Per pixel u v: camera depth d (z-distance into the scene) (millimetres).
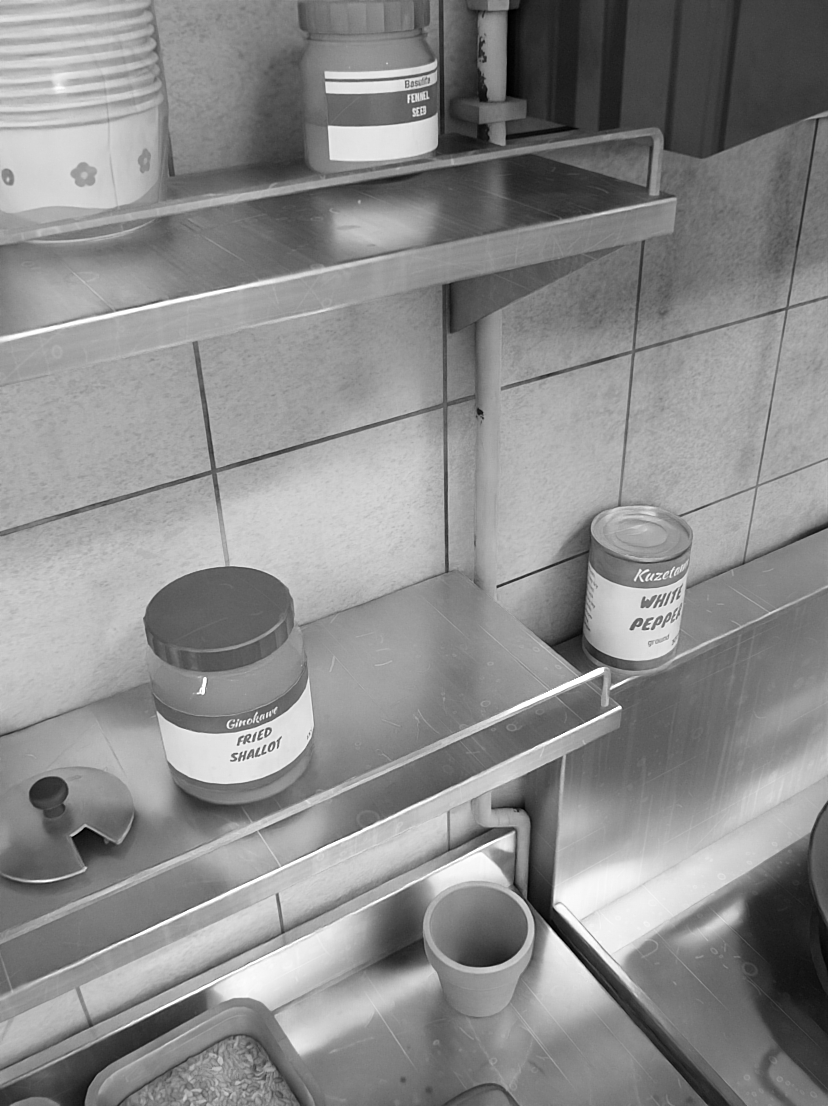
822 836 1104
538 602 1011
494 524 881
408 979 1071
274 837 668
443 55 695
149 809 691
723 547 1134
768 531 1167
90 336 428
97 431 689
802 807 1339
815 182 945
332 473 808
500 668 806
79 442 686
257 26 622
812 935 1115
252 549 801
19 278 471
